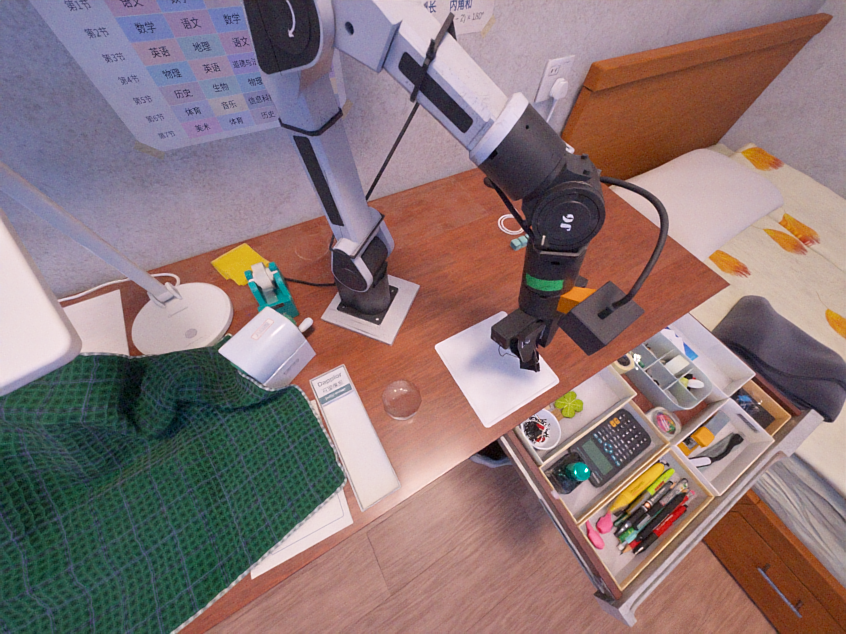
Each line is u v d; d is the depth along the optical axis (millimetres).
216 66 422
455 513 1052
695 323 692
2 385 163
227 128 483
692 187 973
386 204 719
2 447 321
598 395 634
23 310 177
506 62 638
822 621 803
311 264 615
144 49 378
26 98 362
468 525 1037
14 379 165
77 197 456
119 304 540
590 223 247
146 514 371
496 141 225
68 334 178
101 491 383
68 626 328
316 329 543
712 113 1189
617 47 758
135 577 351
